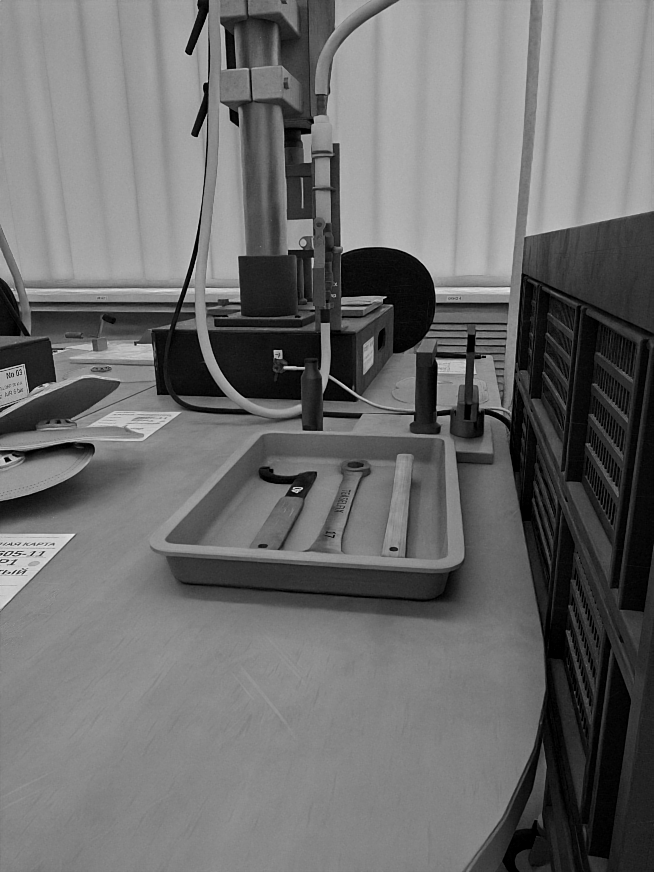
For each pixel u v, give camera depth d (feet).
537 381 1.867
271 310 3.374
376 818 0.860
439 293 8.984
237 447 2.498
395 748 0.980
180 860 0.806
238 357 3.282
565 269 1.332
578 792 1.003
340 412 2.907
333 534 1.647
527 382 2.110
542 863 3.167
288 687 1.120
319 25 3.418
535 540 1.858
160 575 1.516
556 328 1.635
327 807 0.878
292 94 3.199
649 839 0.720
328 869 0.791
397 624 1.302
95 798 0.899
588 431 1.165
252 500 1.929
